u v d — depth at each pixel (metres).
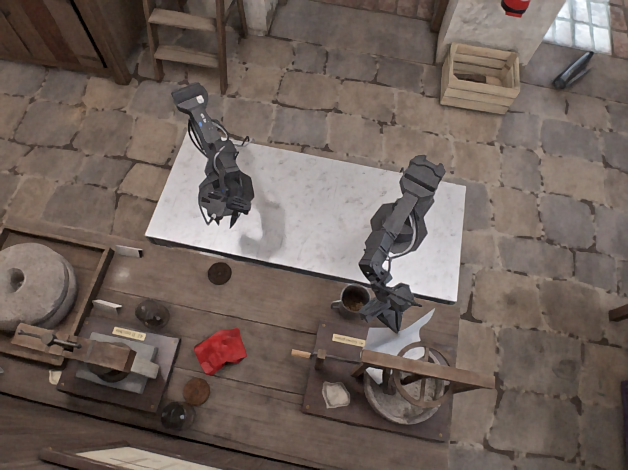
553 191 2.672
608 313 2.368
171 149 2.698
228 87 2.909
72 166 2.625
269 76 2.959
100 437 0.942
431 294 1.529
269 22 3.105
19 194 2.536
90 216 2.494
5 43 2.687
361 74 2.997
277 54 3.046
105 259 1.508
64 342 0.993
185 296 1.510
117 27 2.673
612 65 3.130
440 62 3.022
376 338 1.192
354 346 1.442
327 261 1.566
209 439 1.331
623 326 2.340
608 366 2.250
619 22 3.324
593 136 2.857
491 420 2.130
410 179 1.219
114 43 2.621
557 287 2.417
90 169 2.620
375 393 1.360
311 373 1.402
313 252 1.578
